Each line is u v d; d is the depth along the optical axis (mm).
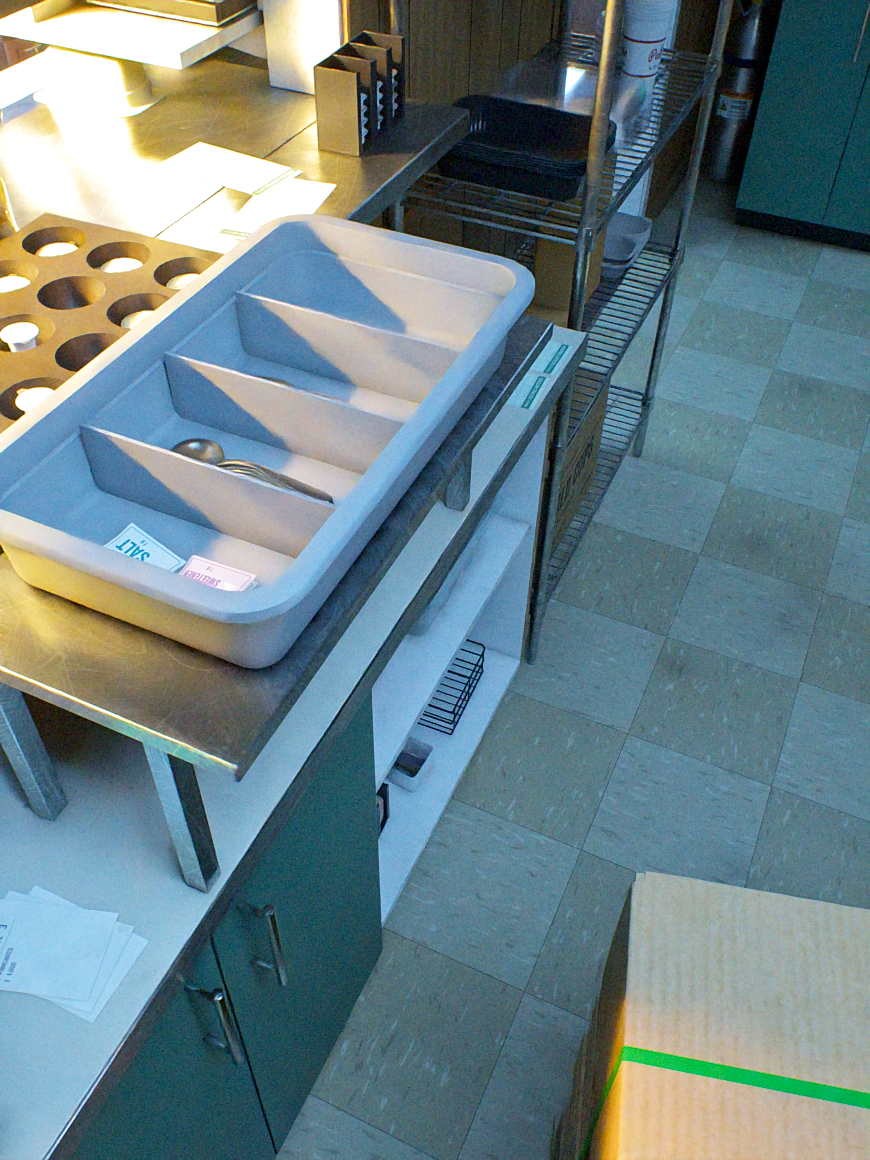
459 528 1288
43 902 926
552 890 1929
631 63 1920
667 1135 867
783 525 2658
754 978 964
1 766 1029
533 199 2457
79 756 1039
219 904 940
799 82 3356
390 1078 1689
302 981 1350
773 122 3468
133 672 763
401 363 975
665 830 2022
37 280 1060
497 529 1892
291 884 1186
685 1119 877
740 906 1015
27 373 942
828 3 3180
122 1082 924
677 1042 922
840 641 2378
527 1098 1670
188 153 1358
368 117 1368
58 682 755
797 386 3099
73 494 875
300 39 1459
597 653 2342
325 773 1174
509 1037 1738
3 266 1091
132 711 738
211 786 1016
